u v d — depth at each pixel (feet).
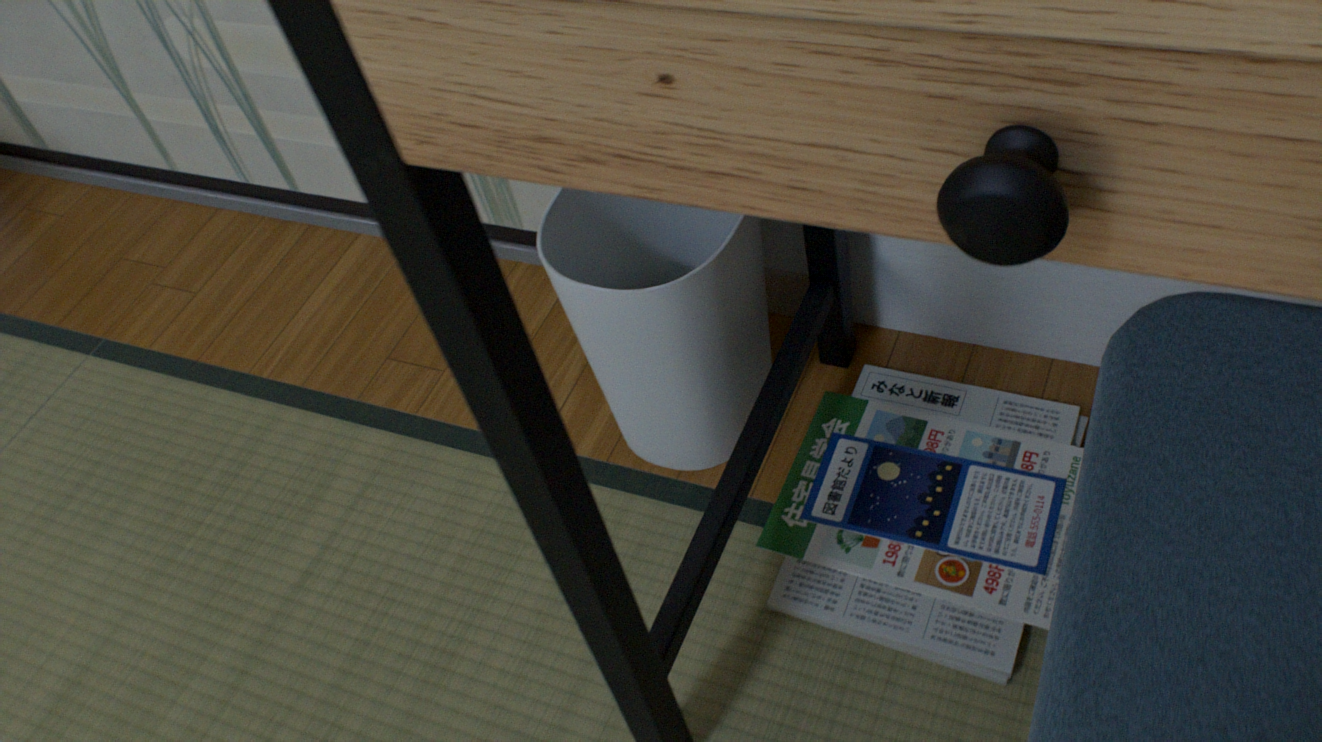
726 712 3.027
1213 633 1.480
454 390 3.943
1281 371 1.723
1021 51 0.953
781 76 1.070
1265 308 1.805
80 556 3.740
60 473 3.999
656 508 3.486
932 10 0.912
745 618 3.196
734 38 1.057
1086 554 1.589
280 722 3.227
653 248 3.585
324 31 1.307
